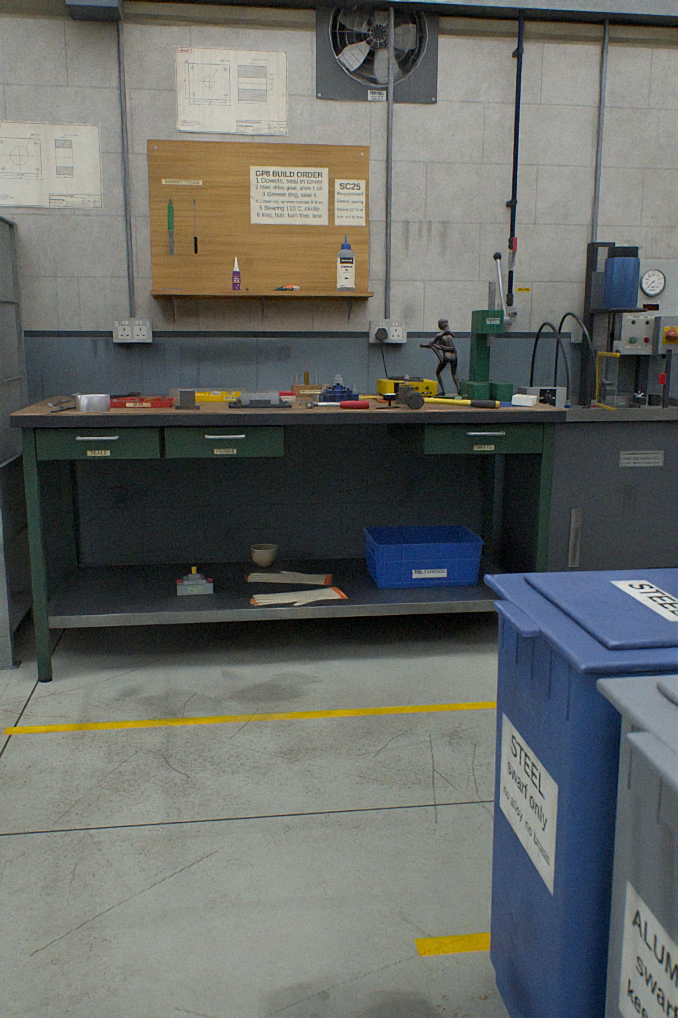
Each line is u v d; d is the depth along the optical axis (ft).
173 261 11.280
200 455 9.531
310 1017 5.073
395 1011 5.120
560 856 4.078
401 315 11.876
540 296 12.076
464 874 6.408
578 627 4.101
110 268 11.267
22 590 11.899
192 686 9.747
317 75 11.126
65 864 6.509
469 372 11.444
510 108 11.530
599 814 3.863
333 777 7.784
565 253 12.004
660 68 11.683
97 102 10.864
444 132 11.480
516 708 4.635
